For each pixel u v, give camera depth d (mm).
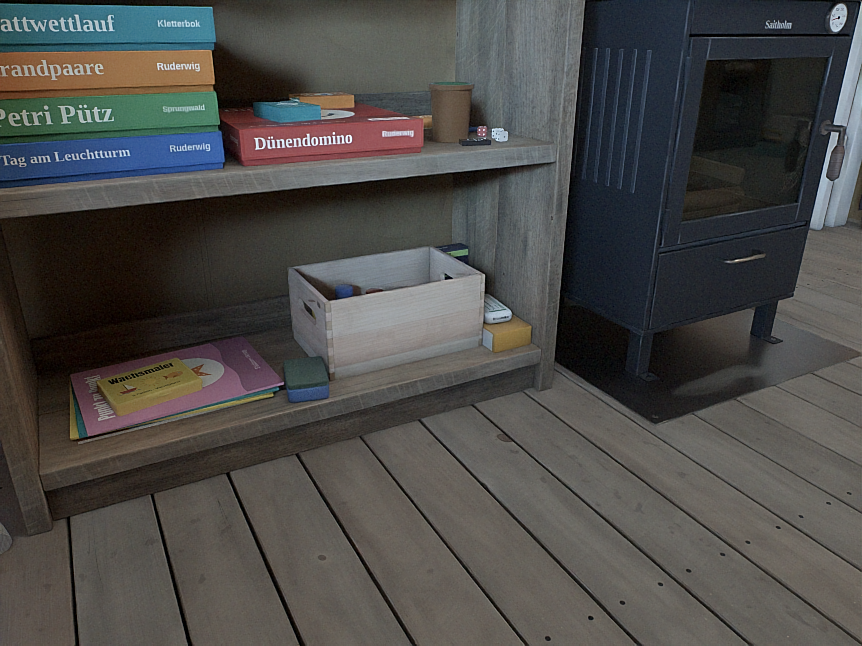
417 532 924
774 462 1083
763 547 899
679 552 890
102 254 1200
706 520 949
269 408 1049
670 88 1111
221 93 1202
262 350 1238
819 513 963
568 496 996
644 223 1216
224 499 988
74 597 843
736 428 1168
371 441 1128
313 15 1225
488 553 888
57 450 943
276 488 1011
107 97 802
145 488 990
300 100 1103
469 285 1196
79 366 1177
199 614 794
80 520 944
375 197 1413
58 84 775
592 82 1264
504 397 1263
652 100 1149
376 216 1430
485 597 818
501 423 1180
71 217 1160
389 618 789
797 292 1774
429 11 1335
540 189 1165
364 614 794
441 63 1382
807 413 1214
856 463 1078
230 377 1108
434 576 850
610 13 1197
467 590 829
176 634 767
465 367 1179
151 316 1286
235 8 1172
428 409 1192
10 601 811
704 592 827
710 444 1123
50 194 787
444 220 1515
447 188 1490
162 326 1226
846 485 1022
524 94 1156
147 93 824
